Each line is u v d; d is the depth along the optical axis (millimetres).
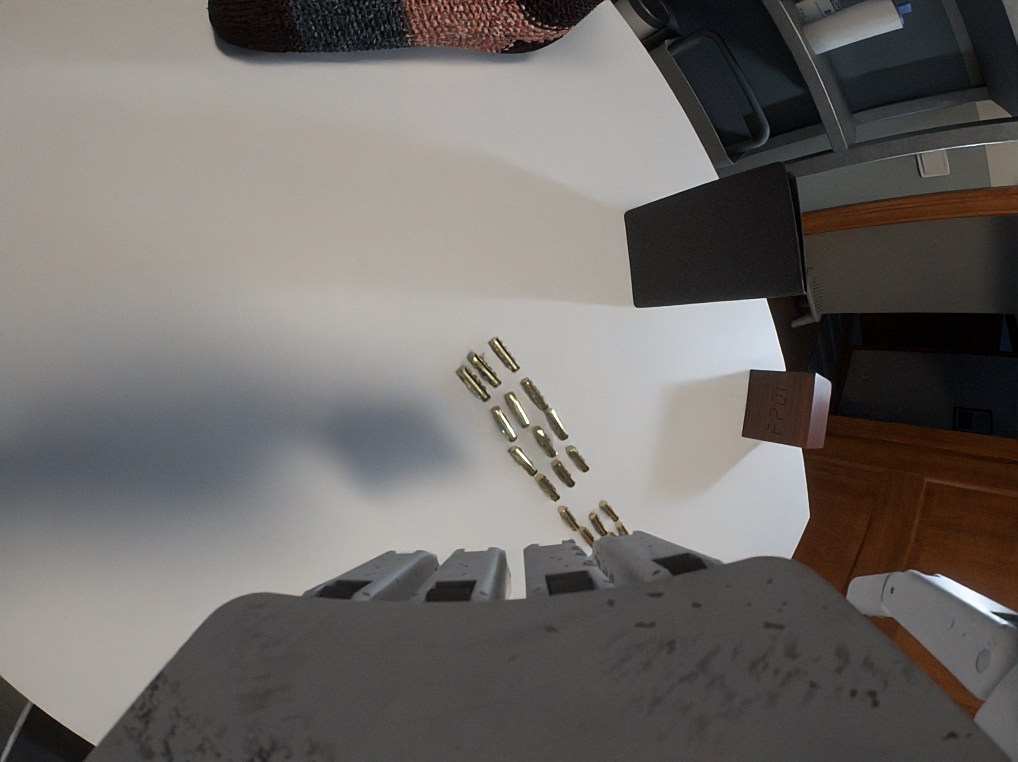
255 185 158
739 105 741
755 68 631
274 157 161
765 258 191
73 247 108
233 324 162
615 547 80
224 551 162
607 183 276
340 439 194
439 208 212
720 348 370
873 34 271
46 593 96
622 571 69
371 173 189
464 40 175
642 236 274
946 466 787
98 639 112
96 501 123
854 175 638
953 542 626
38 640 85
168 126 126
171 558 145
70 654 98
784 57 557
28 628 82
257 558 172
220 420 161
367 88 180
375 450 204
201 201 145
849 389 2968
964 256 1118
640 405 309
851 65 451
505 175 231
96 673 106
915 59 321
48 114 78
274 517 177
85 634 108
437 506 225
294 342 179
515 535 256
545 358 257
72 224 105
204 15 117
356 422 198
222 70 134
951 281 1268
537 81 237
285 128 161
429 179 207
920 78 342
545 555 79
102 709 102
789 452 515
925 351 2463
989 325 2148
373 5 126
